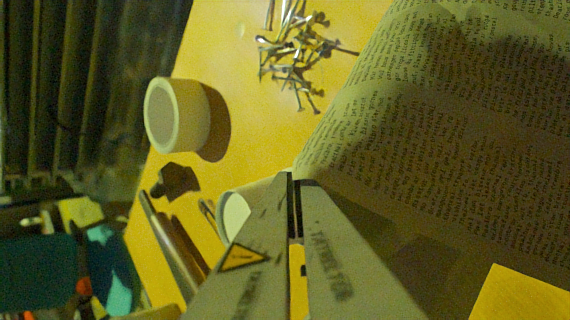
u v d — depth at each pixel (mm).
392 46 165
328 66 336
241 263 91
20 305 1963
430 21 167
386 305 75
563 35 159
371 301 76
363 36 307
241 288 82
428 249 198
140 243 709
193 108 469
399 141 140
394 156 138
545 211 149
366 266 87
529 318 239
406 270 189
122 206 3297
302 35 348
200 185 524
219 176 486
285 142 388
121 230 3355
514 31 161
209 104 486
